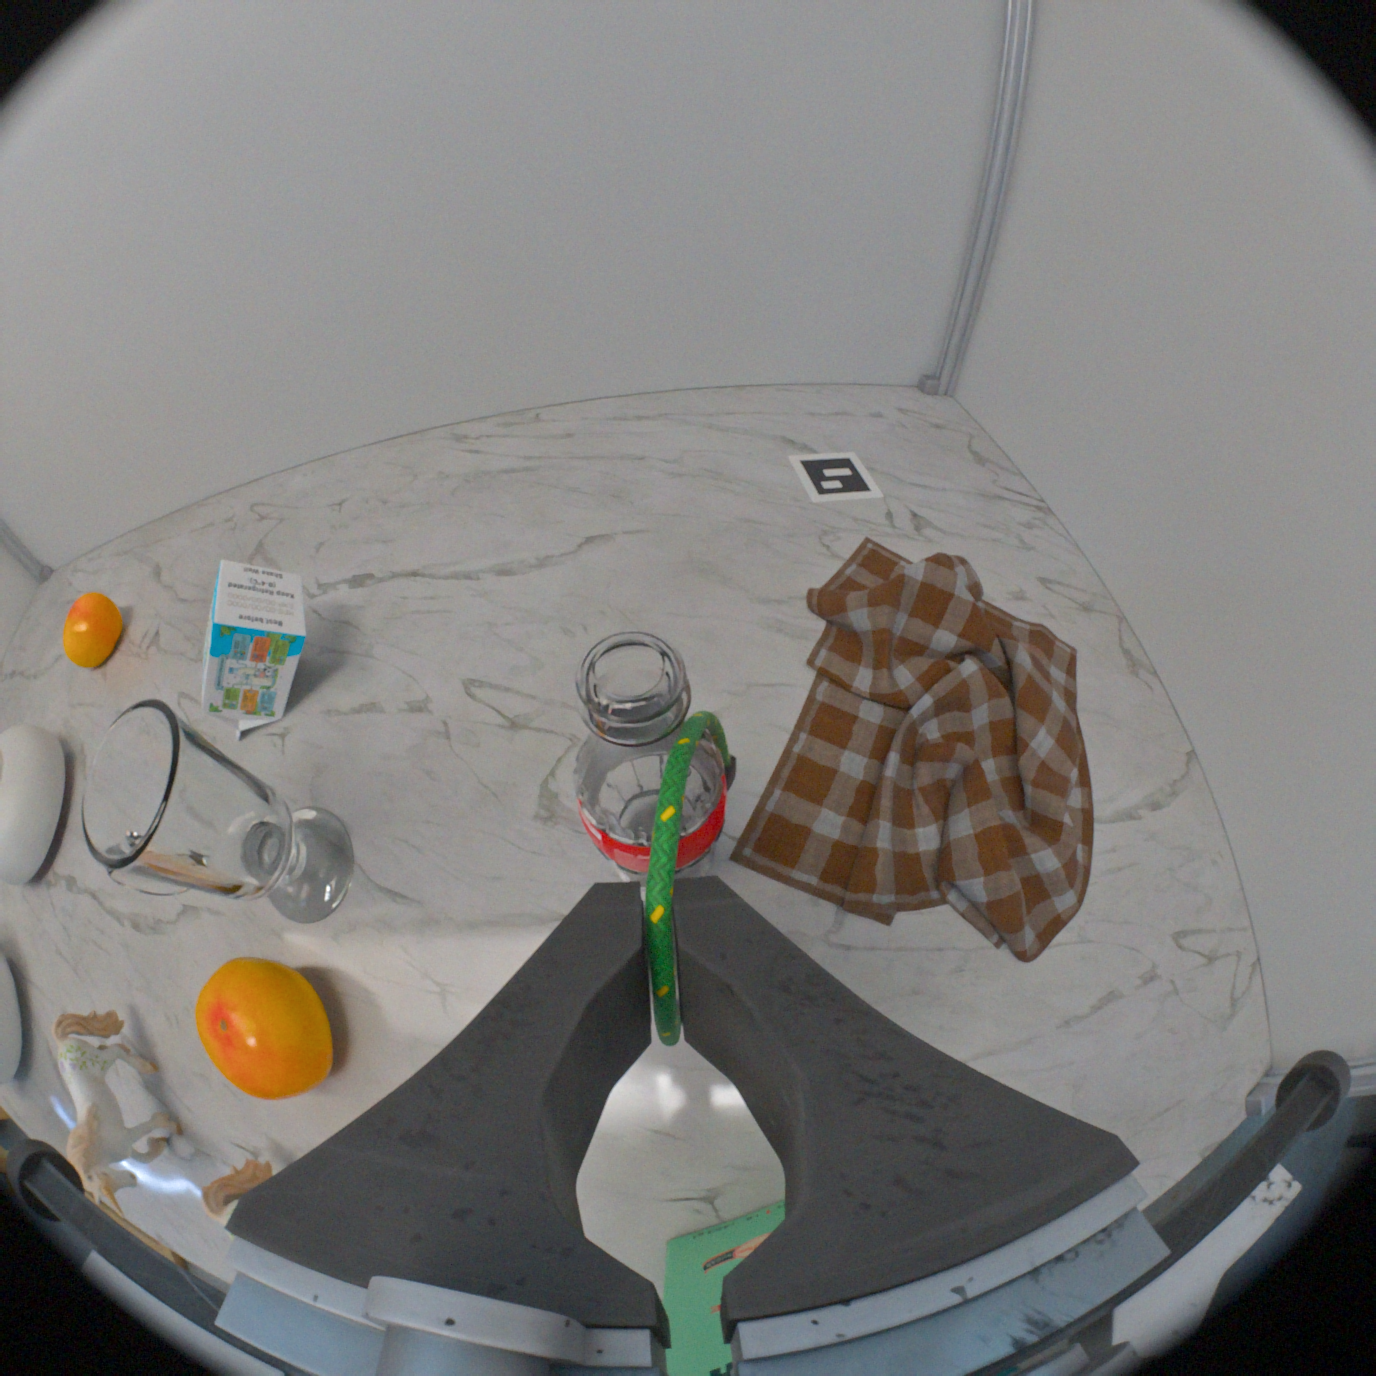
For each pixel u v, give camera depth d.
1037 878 0.211
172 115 0.117
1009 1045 0.174
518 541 0.374
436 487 0.419
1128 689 0.285
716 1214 0.138
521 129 0.254
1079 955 0.194
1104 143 0.166
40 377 0.227
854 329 0.449
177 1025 0.163
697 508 0.387
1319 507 0.130
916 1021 0.190
